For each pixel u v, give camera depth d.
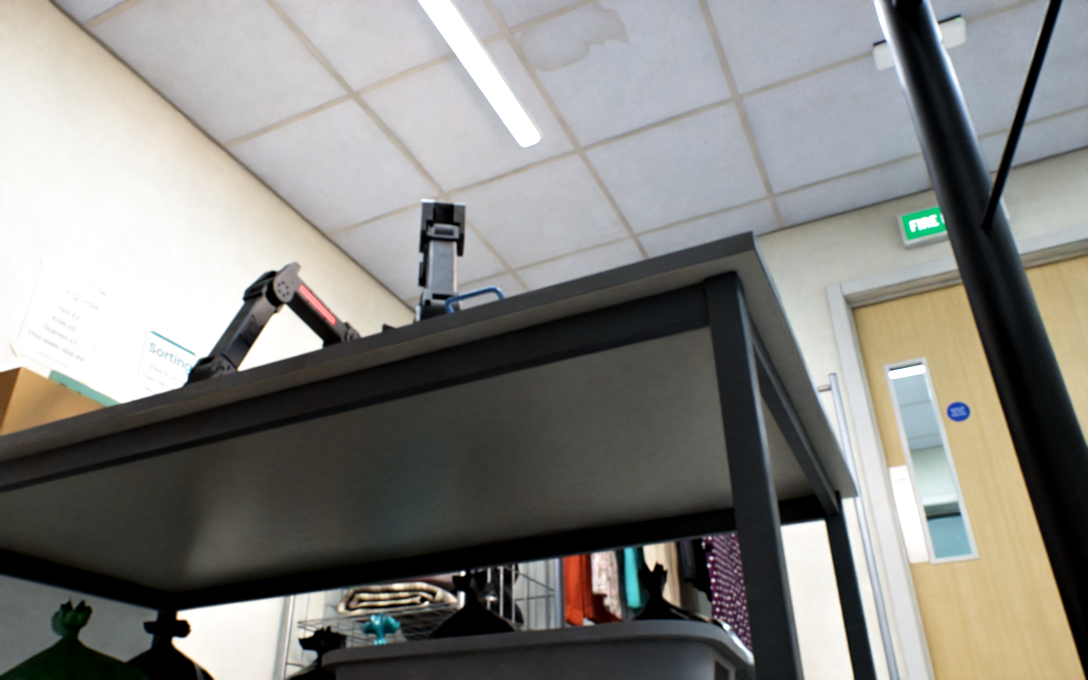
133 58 2.731
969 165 0.453
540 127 3.040
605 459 1.526
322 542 1.958
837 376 3.219
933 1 2.592
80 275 2.423
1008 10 2.622
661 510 1.793
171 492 1.639
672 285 1.022
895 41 0.516
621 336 1.032
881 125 3.060
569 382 1.249
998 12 2.628
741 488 0.875
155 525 1.821
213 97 2.884
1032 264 3.138
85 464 1.376
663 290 1.032
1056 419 0.380
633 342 1.043
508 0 2.561
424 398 1.288
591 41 2.704
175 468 1.527
